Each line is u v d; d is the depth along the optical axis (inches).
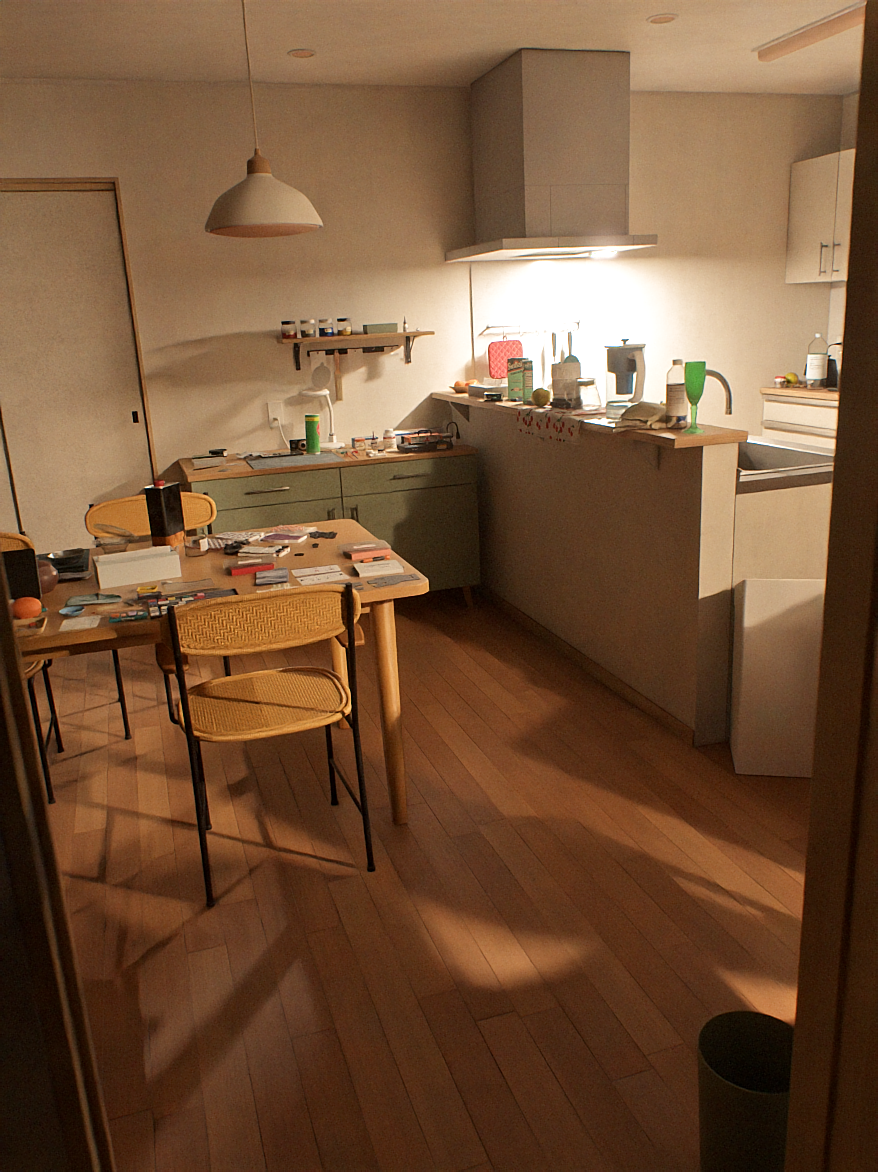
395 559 103.93
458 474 169.03
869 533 38.26
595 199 160.47
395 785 102.62
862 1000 41.03
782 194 200.72
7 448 167.77
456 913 88.24
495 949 82.98
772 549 114.55
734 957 80.39
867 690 40.00
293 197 97.00
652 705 126.62
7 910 29.52
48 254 161.05
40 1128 31.79
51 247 160.93
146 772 119.56
